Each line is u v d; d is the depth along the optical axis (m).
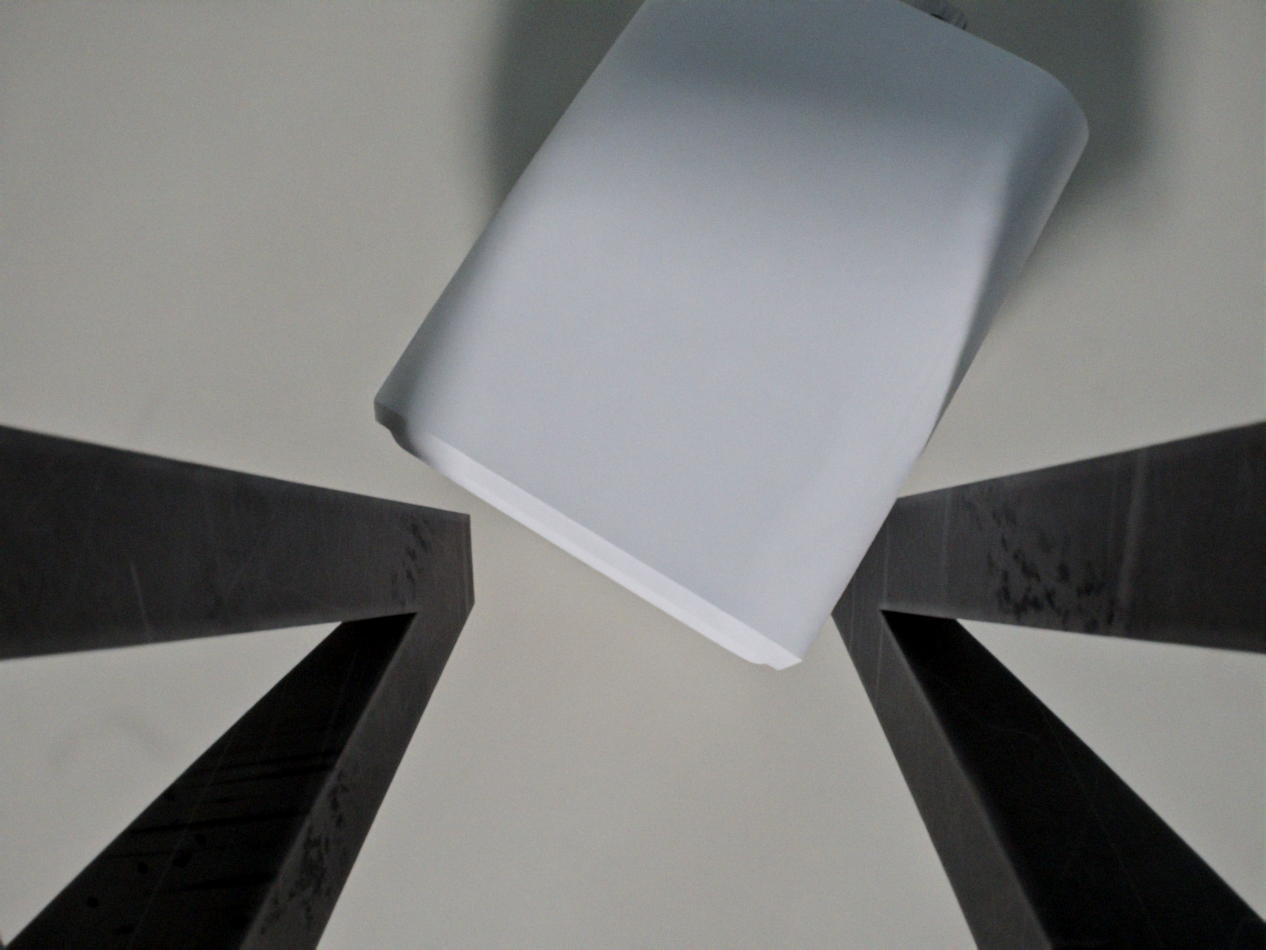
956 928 0.108
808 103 0.079
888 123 0.077
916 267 0.075
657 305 0.077
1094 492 0.050
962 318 0.076
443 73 0.138
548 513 0.075
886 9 0.079
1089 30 0.127
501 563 0.123
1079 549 0.052
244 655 0.126
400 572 0.083
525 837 0.117
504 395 0.077
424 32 0.140
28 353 0.139
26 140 0.148
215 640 0.127
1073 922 0.055
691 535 0.073
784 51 0.080
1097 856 0.060
